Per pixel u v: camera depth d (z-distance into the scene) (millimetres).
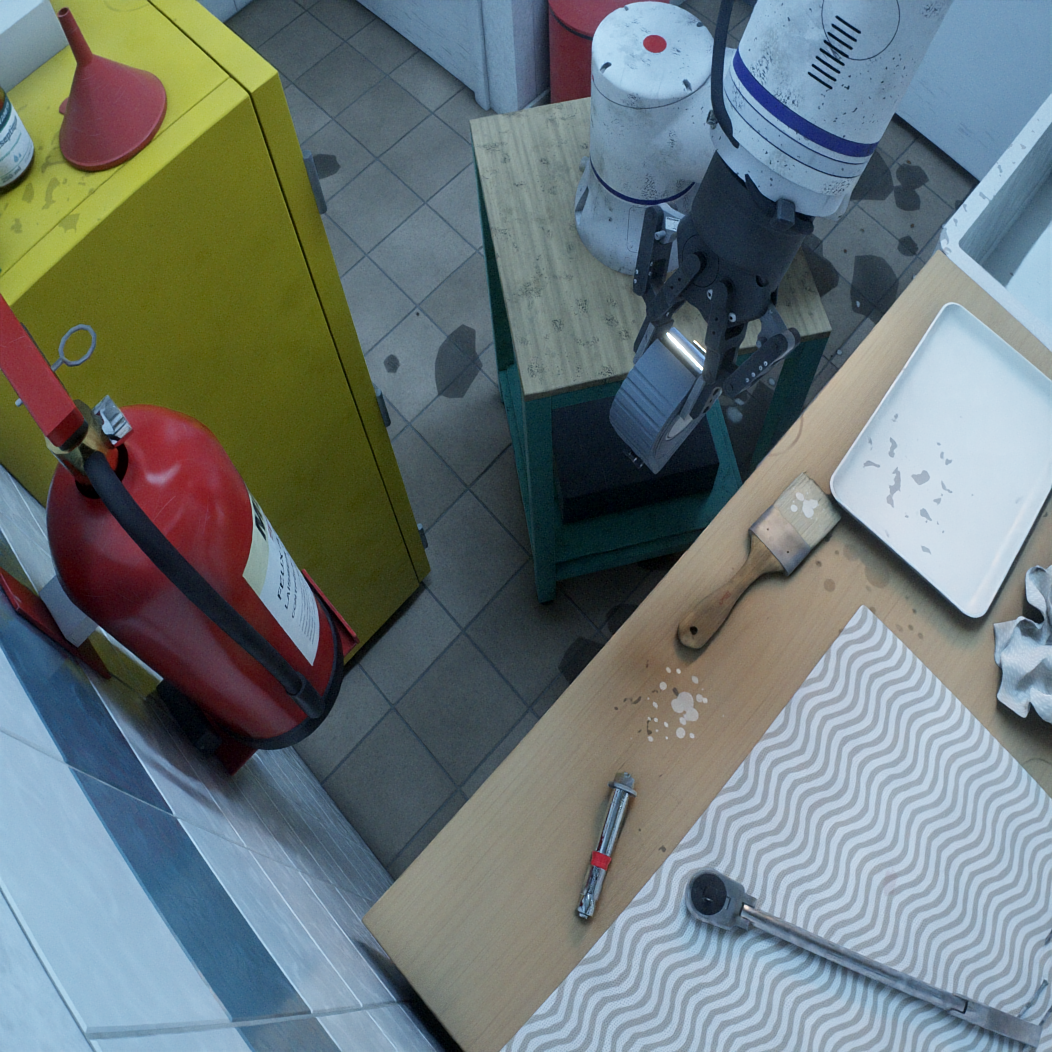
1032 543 950
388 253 2233
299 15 2572
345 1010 625
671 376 657
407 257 2226
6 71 831
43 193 791
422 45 2453
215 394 1047
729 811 869
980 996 793
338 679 912
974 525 957
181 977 386
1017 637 897
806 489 970
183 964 400
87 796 445
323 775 1799
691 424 719
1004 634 903
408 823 1761
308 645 814
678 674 919
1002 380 1019
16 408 822
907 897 830
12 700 431
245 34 2556
